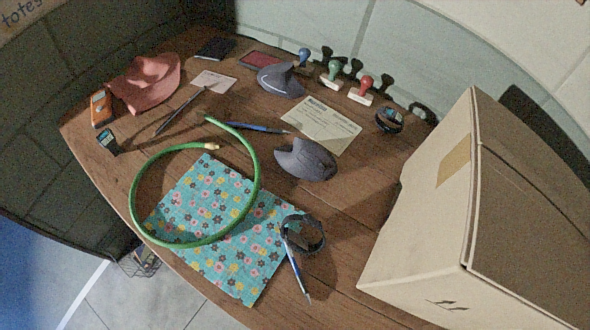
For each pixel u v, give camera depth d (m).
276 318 0.286
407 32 0.403
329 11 0.462
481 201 0.152
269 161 0.418
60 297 0.788
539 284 0.115
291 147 0.425
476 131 0.204
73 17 0.336
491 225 0.141
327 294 0.311
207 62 0.561
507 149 0.194
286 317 0.288
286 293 0.307
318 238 0.355
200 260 0.314
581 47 0.162
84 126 0.414
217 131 0.441
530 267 0.123
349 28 0.472
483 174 0.167
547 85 0.267
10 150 0.325
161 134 0.424
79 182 0.623
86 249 0.747
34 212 0.460
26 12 0.206
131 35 0.540
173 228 0.332
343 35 0.495
